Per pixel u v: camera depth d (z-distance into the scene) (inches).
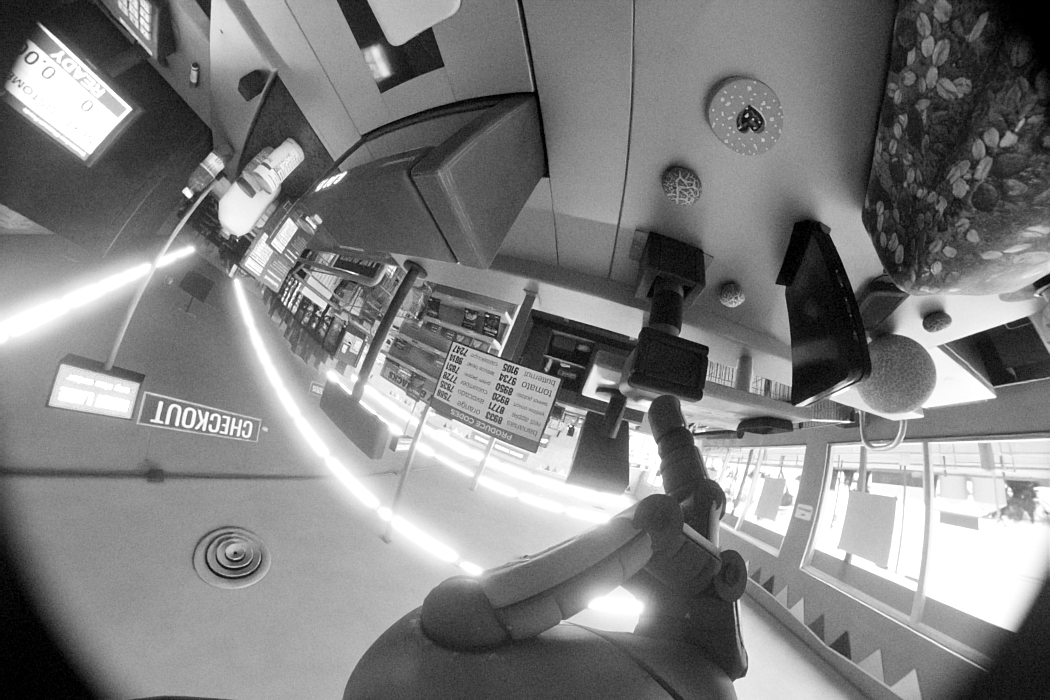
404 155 5.15
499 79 5.75
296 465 63.96
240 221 11.20
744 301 11.04
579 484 11.31
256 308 257.64
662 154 6.73
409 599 33.26
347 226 8.03
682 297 9.89
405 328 92.28
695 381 7.07
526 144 7.31
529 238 15.00
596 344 107.10
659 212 9.40
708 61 2.59
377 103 6.90
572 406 97.98
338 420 15.83
